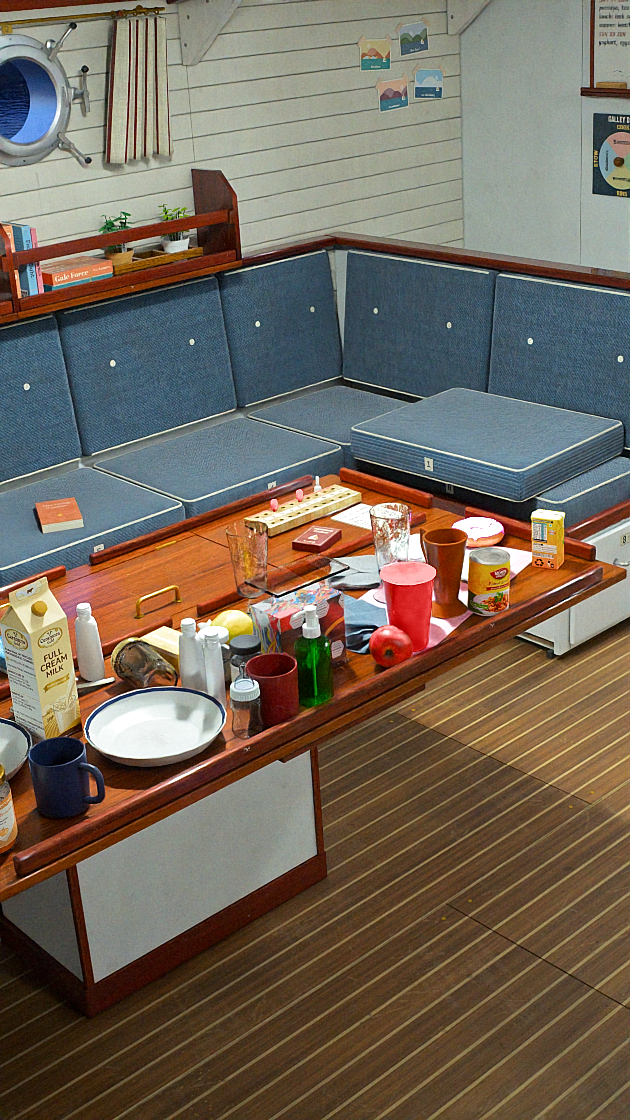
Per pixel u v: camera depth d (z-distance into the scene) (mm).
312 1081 2493
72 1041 2620
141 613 2596
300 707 2244
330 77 4675
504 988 2688
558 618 3842
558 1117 2380
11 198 3998
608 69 4604
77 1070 2549
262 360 4659
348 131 4791
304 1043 2582
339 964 2781
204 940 2833
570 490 3823
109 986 2685
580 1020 2594
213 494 3978
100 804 2017
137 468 4199
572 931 2831
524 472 3727
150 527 3851
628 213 4730
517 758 3447
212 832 2774
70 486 4088
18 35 3871
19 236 3890
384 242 4634
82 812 2000
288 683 2168
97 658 2341
